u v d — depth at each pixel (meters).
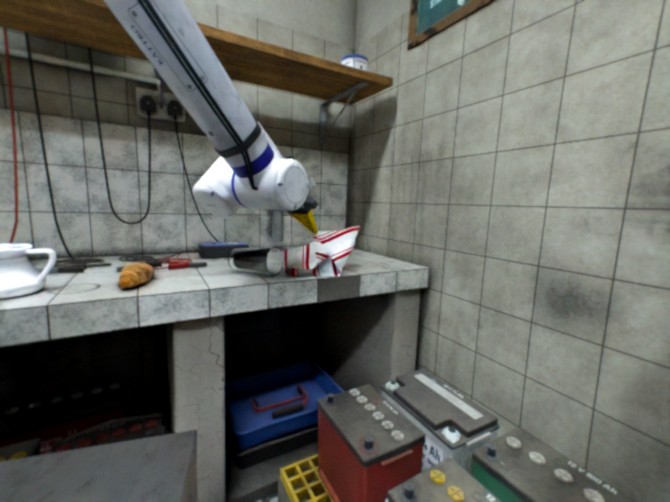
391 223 1.324
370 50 1.403
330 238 0.977
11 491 0.423
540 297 0.827
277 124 1.376
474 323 0.999
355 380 1.355
